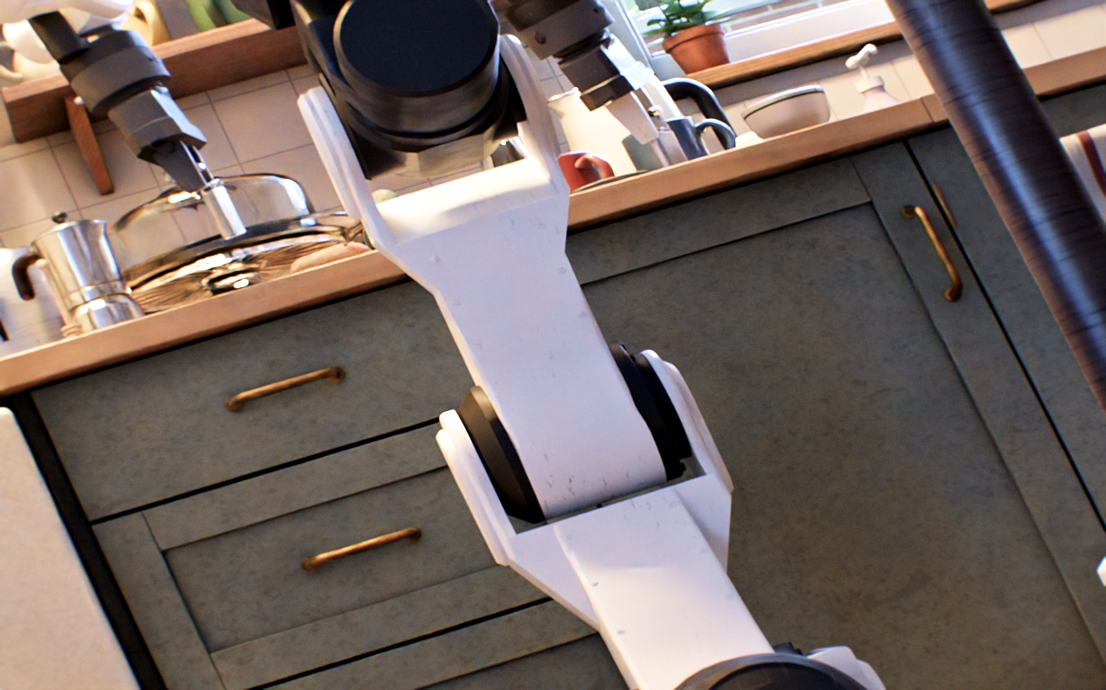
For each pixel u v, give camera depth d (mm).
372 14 1842
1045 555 2547
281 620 2443
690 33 3232
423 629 2449
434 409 2501
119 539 2434
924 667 2506
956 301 2589
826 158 2608
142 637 2656
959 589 2528
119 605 2439
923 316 2591
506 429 2064
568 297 2070
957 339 2581
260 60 3082
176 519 2446
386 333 2513
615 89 2582
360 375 2500
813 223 2600
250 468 2466
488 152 2057
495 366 2067
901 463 2552
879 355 2576
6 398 2474
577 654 2469
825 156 2593
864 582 2519
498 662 2450
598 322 2549
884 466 2549
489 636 2455
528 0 2588
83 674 2356
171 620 2422
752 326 2567
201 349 2487
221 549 2452
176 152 2502
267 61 3097
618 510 2072
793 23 3421
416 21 1842
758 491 2528
